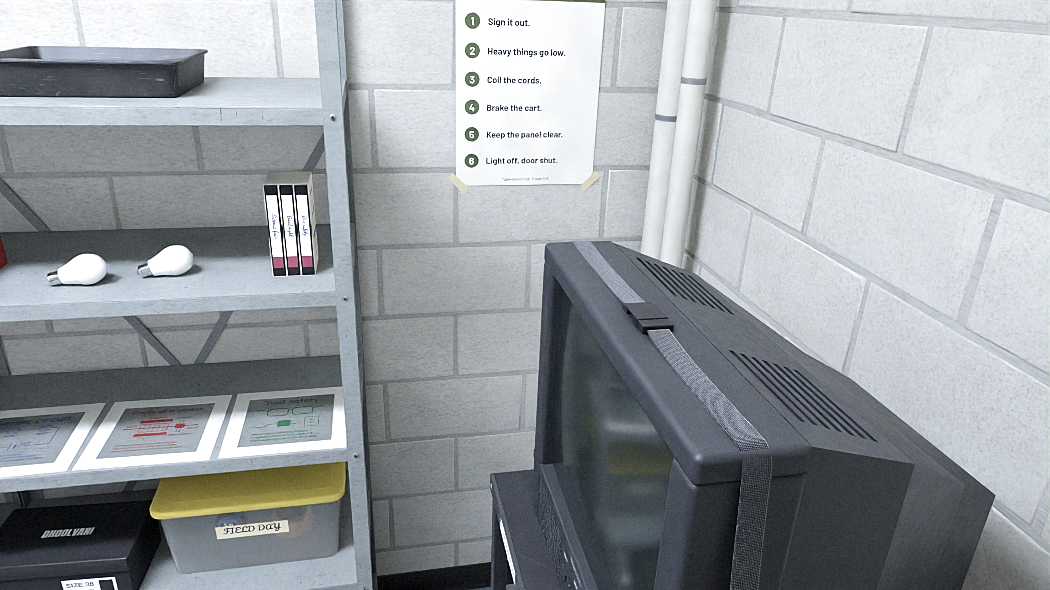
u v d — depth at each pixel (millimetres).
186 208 1694
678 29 1652
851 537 618
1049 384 878
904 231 1105
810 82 1320
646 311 743
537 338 2028
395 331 1930
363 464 1547
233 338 1844
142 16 1521
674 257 1765
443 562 2283
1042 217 875
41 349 1756
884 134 1136
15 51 1351
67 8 1488
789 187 1403
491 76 1714
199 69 1439
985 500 785
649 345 694
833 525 602
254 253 1557
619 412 731
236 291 1363
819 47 1290
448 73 1695
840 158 1248
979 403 981
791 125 1390
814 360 998
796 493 560
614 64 1767
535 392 2099
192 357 1842
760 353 749
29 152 1579
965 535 795
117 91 1255
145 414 1621
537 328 2015
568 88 1763
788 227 1416
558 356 982
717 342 723
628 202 1919
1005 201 925
